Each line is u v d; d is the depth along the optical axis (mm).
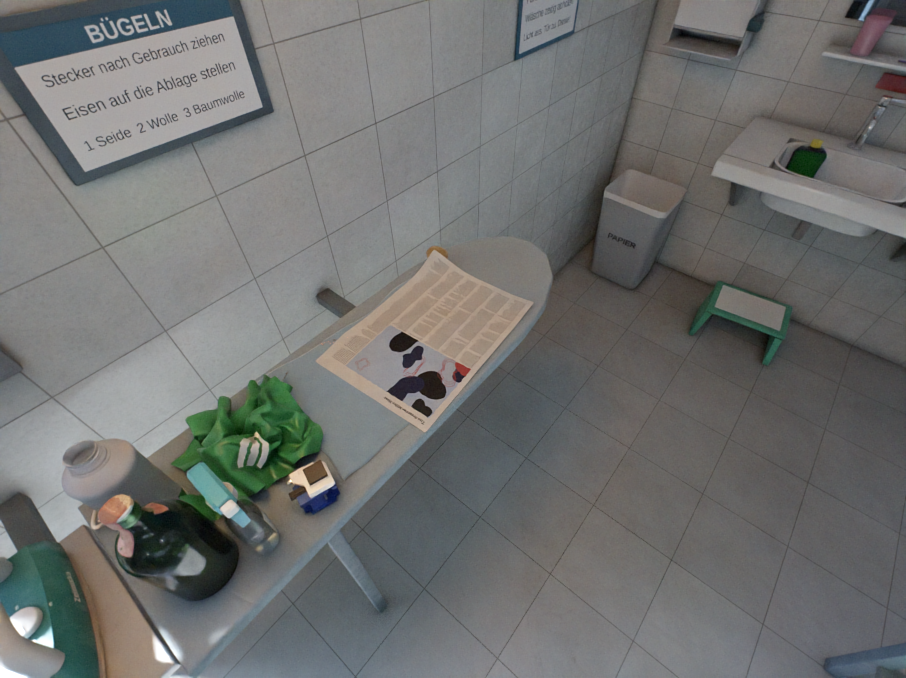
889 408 1939
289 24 778
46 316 704
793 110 1792
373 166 1083
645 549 1554
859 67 1604
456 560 1528
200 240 838
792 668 1335
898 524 1614
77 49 583
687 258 2454
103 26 592
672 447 1812
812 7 1590
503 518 1622
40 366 731
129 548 530
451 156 1297
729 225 2210
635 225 2164
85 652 596
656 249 2326
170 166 739
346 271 1185
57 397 774
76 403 804
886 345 2081
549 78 1503
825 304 2144
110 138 655
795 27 1648
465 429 1862
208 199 814
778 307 2073
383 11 907
